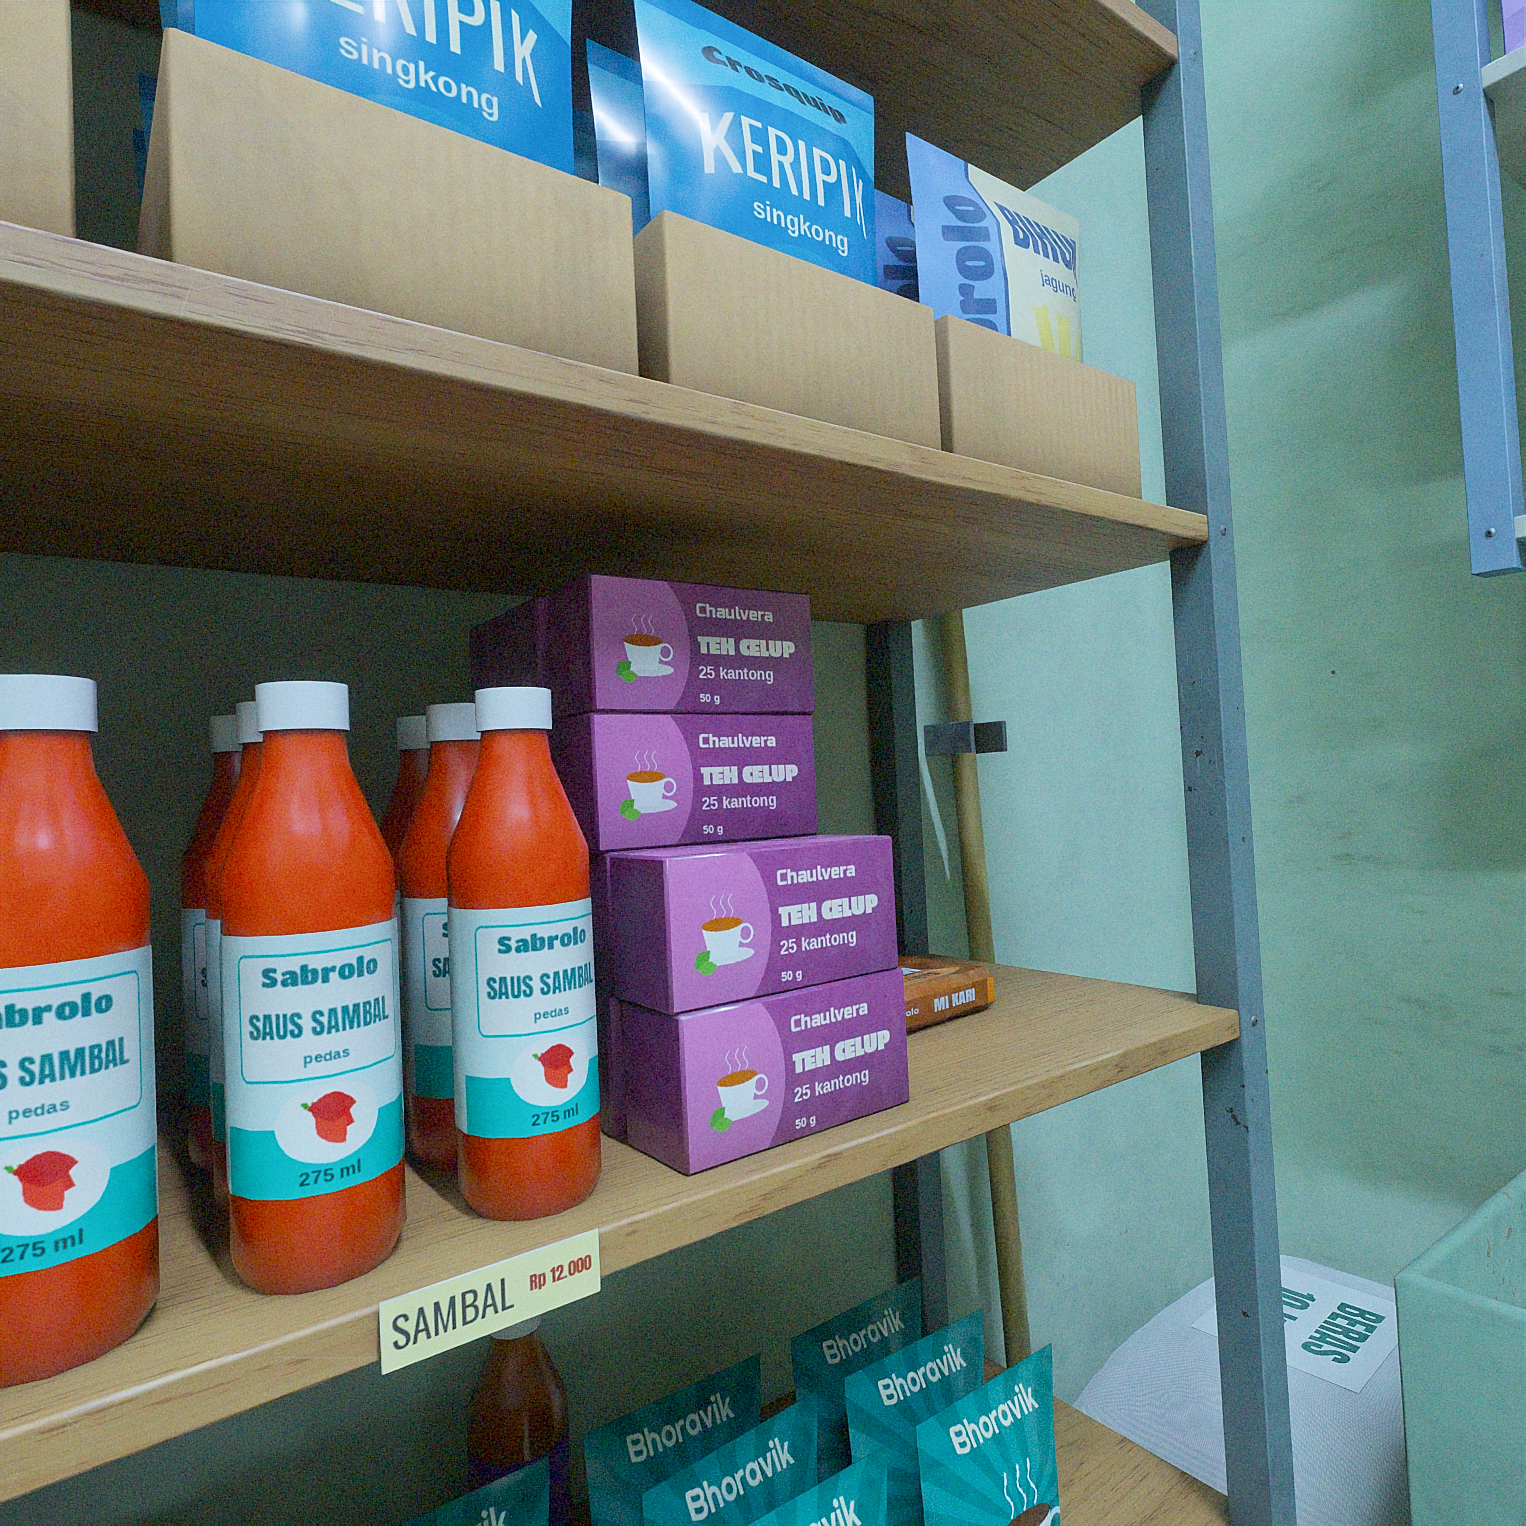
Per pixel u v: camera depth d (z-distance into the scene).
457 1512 0.448
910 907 0.857
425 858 0.407
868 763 0.885
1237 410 1.202
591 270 0.384
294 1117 0.307
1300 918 1.153
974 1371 0.568
